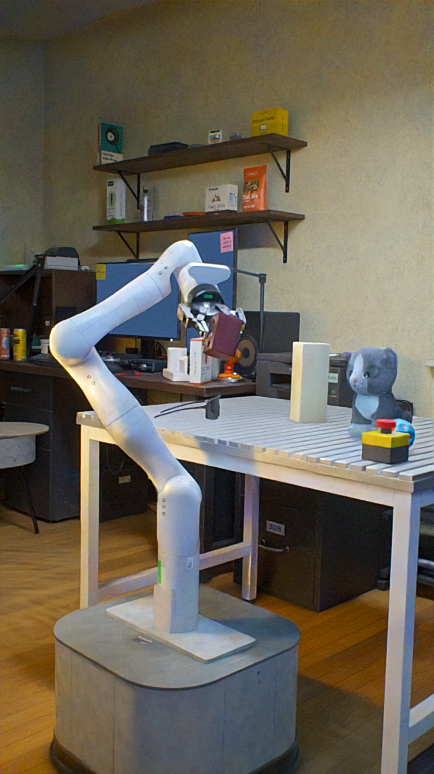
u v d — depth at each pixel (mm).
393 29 2949
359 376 1759
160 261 1736
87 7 4001
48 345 3800
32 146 4571
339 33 3120
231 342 1479
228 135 3574
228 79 3555
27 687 2073
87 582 2176
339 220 3170
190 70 3724
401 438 1538
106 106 4187
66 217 4502
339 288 3188
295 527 2682
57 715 1709
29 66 4512
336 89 3145
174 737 1489
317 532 2616
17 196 4530
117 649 1634
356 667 2237
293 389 2072
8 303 4508
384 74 2987
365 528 2793
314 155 3240
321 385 2041
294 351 2067
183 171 3796
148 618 1775
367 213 3074
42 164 4628
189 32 3715
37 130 4586
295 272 3344
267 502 2767
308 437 1816
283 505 2718
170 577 1692
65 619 1783
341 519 2680
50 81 4539
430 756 1786
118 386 1710
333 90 3155
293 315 3105
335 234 3187
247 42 3463
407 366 2986
